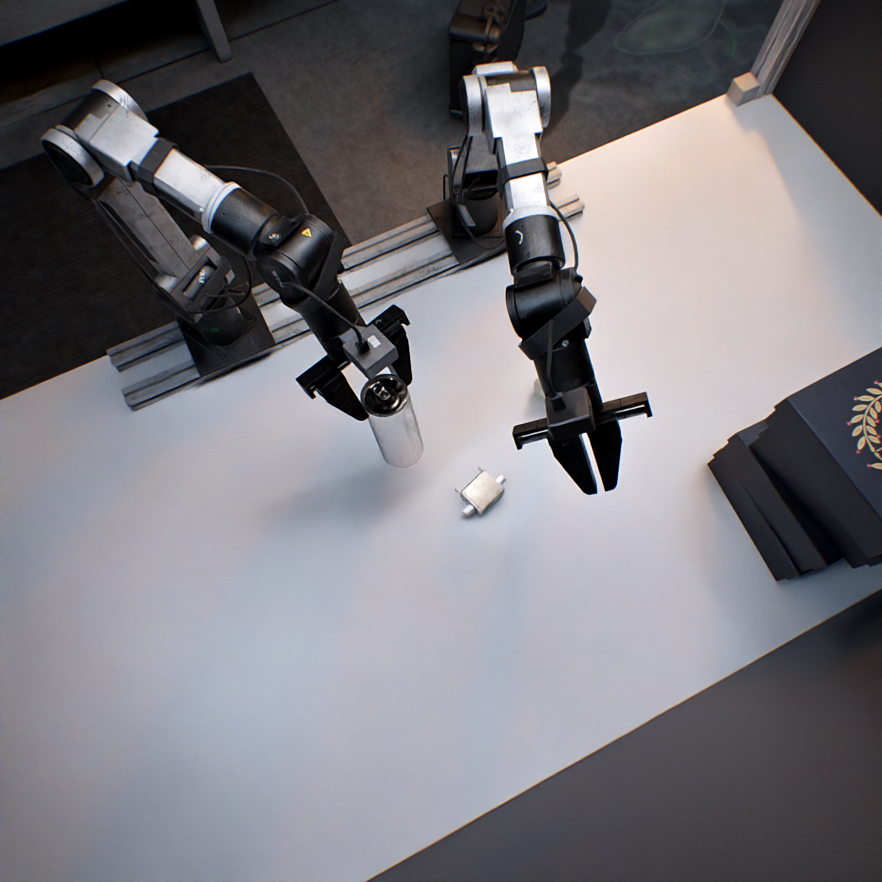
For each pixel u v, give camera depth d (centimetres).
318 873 86.7
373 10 239.6
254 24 238.1
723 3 238.2
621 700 93.2
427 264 114.8
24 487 105.1
